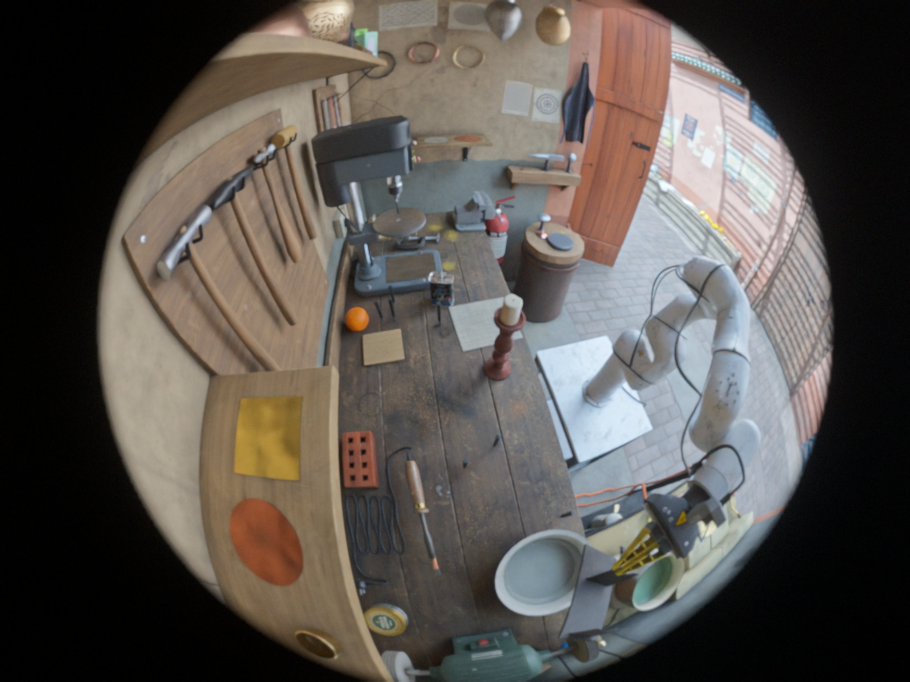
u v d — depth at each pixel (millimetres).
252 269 374
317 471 213
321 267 741
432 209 1657
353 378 777
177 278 186
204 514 145
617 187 1840
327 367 281
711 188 2541
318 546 167
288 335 503
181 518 102
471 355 839
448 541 520
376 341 846
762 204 1628
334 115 767
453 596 424
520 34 803
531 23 731
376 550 490
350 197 733
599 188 1909
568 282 1791
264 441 221
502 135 1328
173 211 157
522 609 353
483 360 833
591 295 2226
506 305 582
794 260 1297
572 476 1365
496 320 625
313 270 675
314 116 615
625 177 1747
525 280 1834
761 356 1836
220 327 279
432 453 659
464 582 451
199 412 218
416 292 988
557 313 2020
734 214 2254
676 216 3272
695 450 1370
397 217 868
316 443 230
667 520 217
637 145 1483
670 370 587
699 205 2907
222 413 231
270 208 425
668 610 230
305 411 249
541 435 691
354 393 749
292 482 202
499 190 1621
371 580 434
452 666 188
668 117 2744
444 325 903
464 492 600
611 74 1132
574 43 821
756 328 2097
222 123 211
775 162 996
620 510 1048
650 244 2835
